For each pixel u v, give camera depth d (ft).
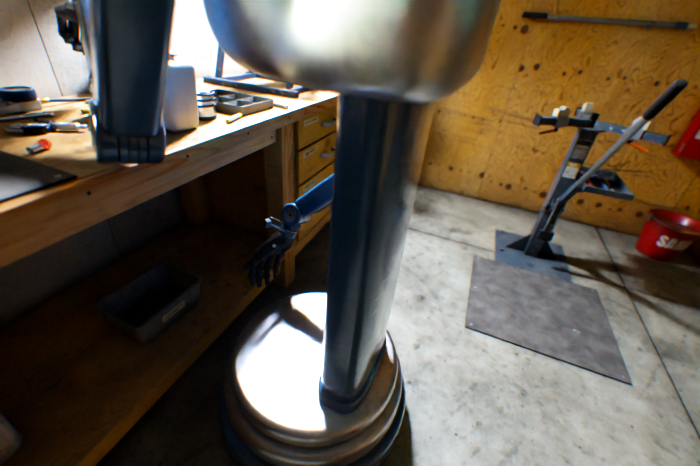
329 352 2.497
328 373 2.634
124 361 3.294
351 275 2.021
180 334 3.619
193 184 5.116
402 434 3.556
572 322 5.152
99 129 1.741
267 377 3.023
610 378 4.362
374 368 3.047
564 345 4.746
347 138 1.611
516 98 7.396
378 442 3.068
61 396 2.957
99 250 4.331
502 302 5.418
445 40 1.137
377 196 1.716
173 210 5.301
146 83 1.601
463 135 8.205
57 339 3.448
